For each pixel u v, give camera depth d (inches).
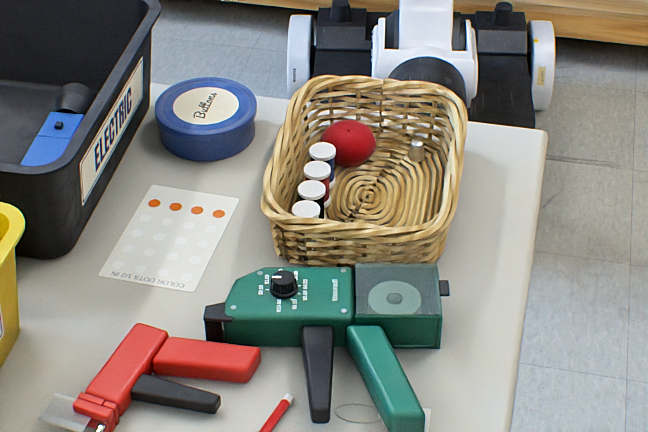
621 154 100.49
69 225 45.90
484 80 97.17
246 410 40.68
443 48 90.08
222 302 42.52
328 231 44.14
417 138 52.57
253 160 51.69
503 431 39.95
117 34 53.56
